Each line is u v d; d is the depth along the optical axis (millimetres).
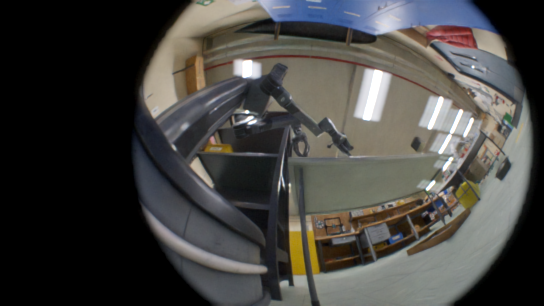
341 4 524
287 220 919
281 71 706
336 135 793
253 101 730
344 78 2802
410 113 3743
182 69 727
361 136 3950
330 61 2497
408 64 2350
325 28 1593
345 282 489
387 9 452
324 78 2727
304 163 685
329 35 1685
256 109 769
